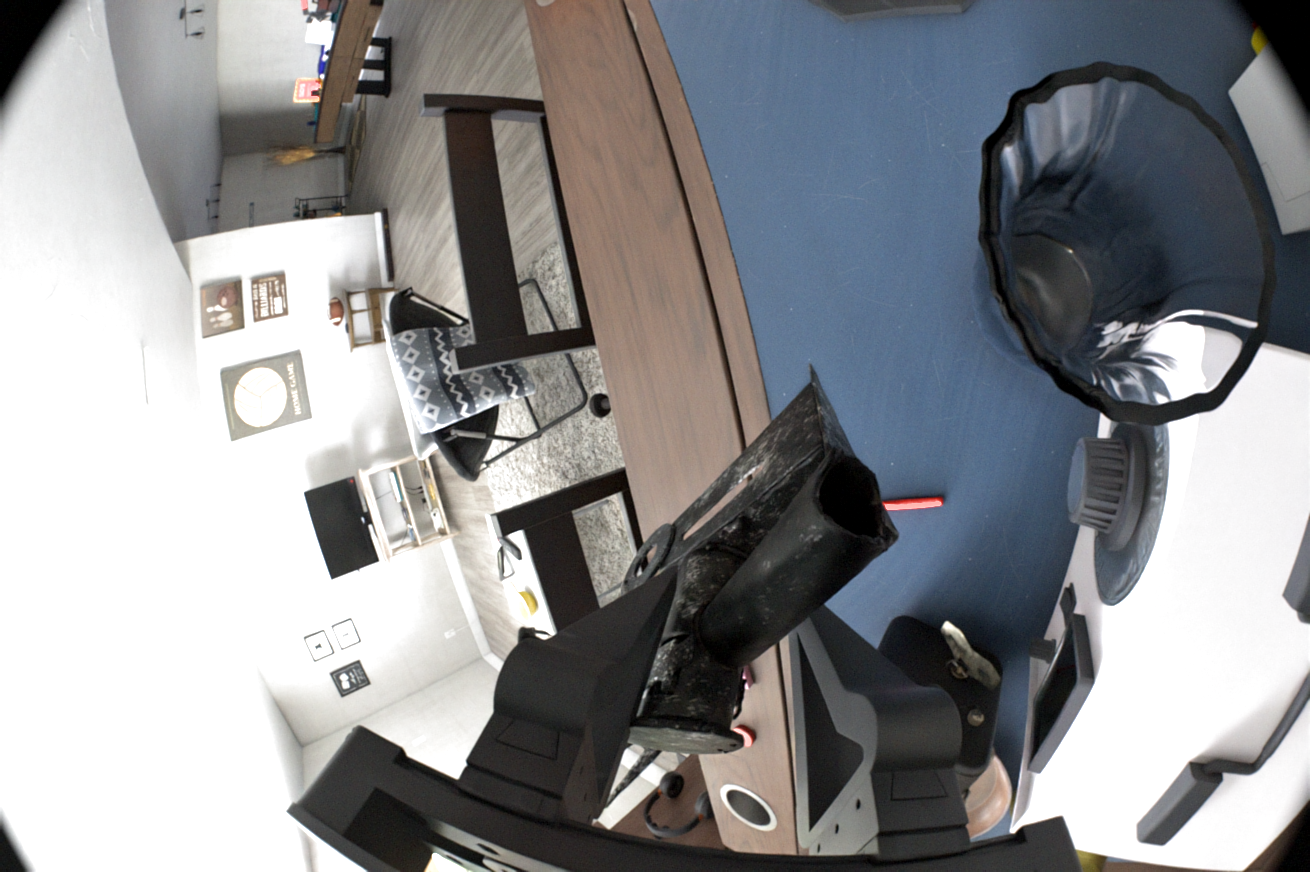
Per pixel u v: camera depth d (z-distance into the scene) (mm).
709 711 107
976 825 230
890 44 170
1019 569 212
